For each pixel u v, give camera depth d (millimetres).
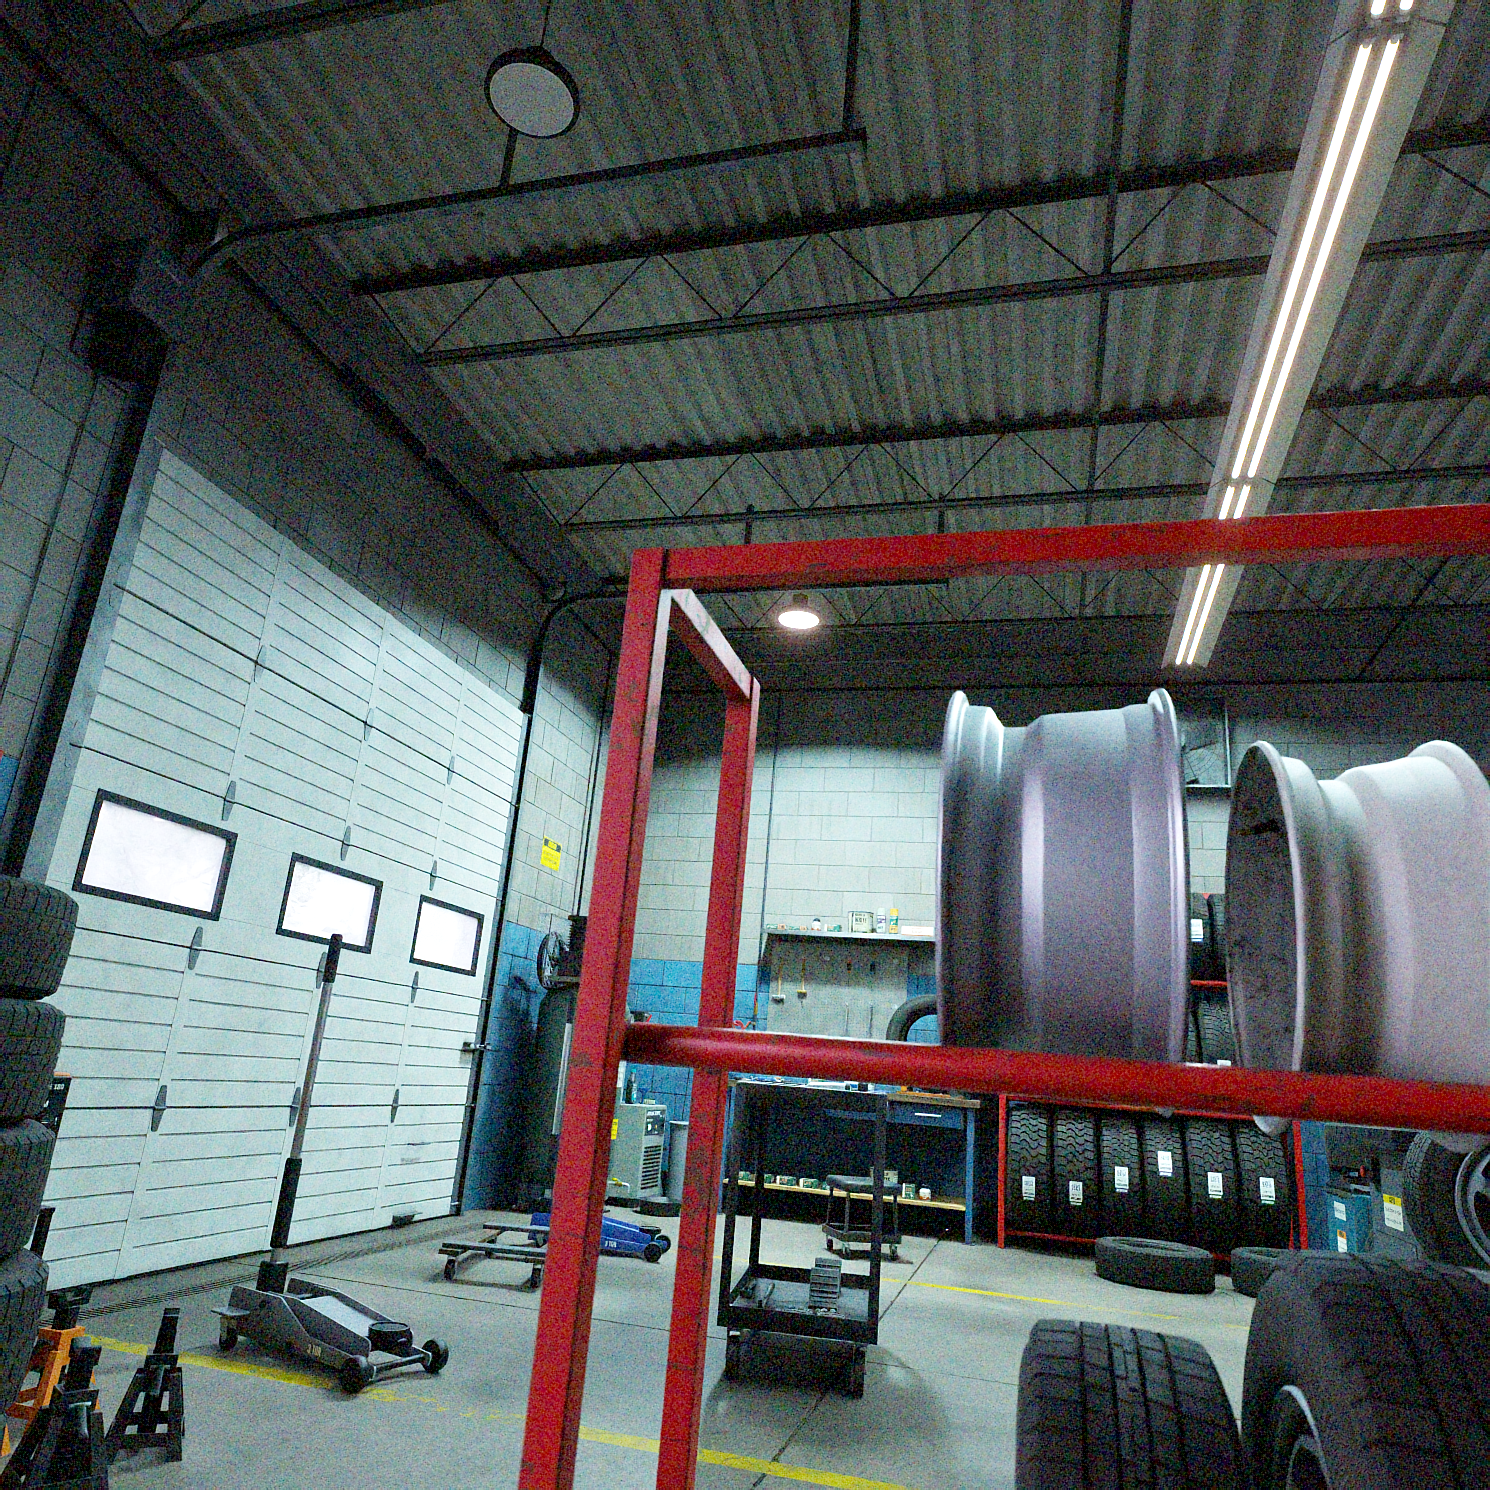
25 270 3651
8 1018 1807
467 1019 6336
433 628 6087
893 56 3979
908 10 3766
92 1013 3842
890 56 3980
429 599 6049
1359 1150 4998
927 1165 7628
